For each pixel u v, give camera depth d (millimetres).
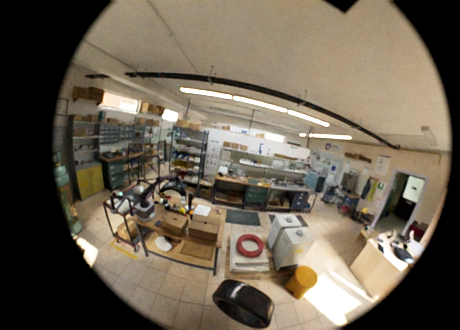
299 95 1624
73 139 861
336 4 258
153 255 1032
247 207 3183
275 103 2359
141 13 379
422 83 351
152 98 3347
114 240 872
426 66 241
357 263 1117
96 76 977
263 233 2230
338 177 4395
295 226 1605
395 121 1078
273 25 554
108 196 1530
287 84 1399
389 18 198
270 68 1122
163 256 1000
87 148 1222
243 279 1120
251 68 1200
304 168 3610
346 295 740
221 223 1386
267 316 460
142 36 610
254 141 3406
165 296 598
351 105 1315
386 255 772
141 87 1562
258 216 2844
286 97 1527
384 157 2495
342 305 617
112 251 718
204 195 3069
